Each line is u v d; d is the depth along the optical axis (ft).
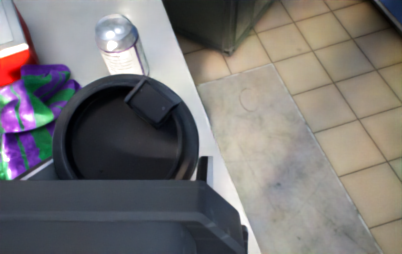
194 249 0.348
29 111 1.570
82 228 0.346
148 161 0.584
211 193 0.408
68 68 1.917
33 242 0.328
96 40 1.577
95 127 0.592
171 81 1.859
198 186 0.405
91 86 0.605
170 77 1.873
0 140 1.636
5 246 0.324
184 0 4.657
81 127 0.594
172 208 0.361
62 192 0.401
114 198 0.384
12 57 1.779
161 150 0.583
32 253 0.313
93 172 0.588
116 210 0.361
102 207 0.367
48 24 2.141
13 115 1.556
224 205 0.411
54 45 2.049
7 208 0.372
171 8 4.971
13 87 1.562
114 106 0.593
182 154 0.563
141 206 0.367
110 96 0.594
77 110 0.574
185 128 0.583
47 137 1.671
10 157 1.542
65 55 2.003
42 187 0.414
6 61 1.785
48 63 1.980
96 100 0.595
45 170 0.581
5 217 0.364
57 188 0.411
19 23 1.822
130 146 0.587
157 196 0.385
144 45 2.004
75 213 0.361
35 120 1.615
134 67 1.685
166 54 1.958
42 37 2.088
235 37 4.782
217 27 4.687
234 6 4.300
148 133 0.586
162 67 1.912
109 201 0.379
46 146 1.633
